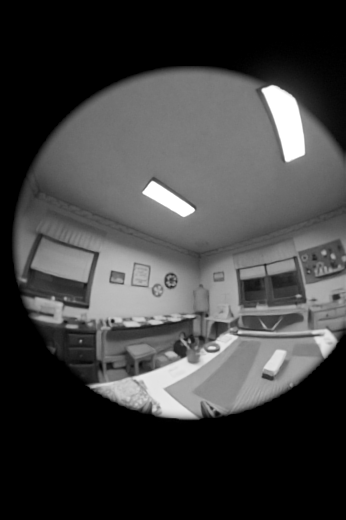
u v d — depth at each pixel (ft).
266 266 6.420
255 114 1.525
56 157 1.836
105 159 2.563
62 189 3.116
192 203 4.788
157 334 5.443
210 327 7.429
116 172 3.099
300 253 4.931
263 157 2.584
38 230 2.464
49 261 2.775
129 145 2.335
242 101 1.312
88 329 2.377
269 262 6.044
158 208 5.065
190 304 8.159
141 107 1.461
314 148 1.735
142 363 3.416
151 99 1.327
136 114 1.595
